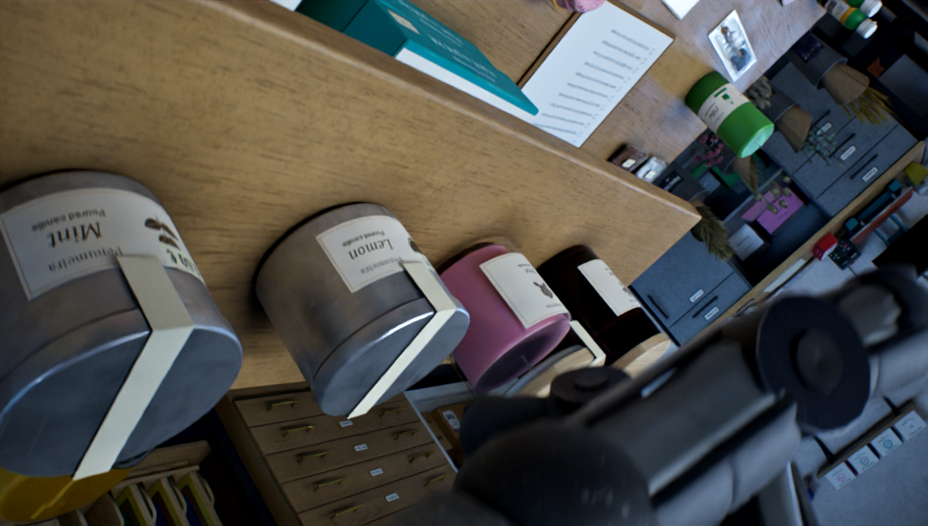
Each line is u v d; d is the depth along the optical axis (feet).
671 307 11.830
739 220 12.001
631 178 1.702
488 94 1.876
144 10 0.595
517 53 2.400
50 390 0.570
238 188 0.853
